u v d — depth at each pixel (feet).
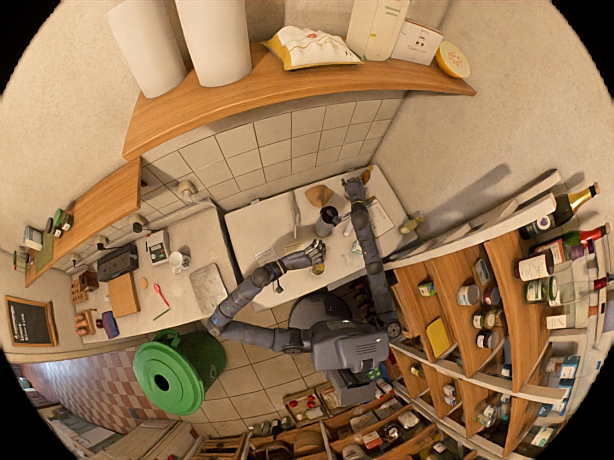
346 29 1.281
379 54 1.092
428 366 2.502
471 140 1.798
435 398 2.225
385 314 2.514
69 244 1.181
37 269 0.890
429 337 2.386
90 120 0.884
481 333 1.550
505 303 0.990
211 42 0.629
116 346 2.974
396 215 3.649
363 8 0.772
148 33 0.477
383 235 3.488
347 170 4.016
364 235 2.434
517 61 0.654
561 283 0.792
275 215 3.480
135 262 2.683
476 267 1.846
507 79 0.910
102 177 1.494
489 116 1.390
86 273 2.223
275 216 3.473
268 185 3.606
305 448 2.808
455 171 2.258
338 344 1.663
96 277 2.491
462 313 1.713
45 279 1.419
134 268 2.652
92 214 1.348
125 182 1.507
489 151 1.599
